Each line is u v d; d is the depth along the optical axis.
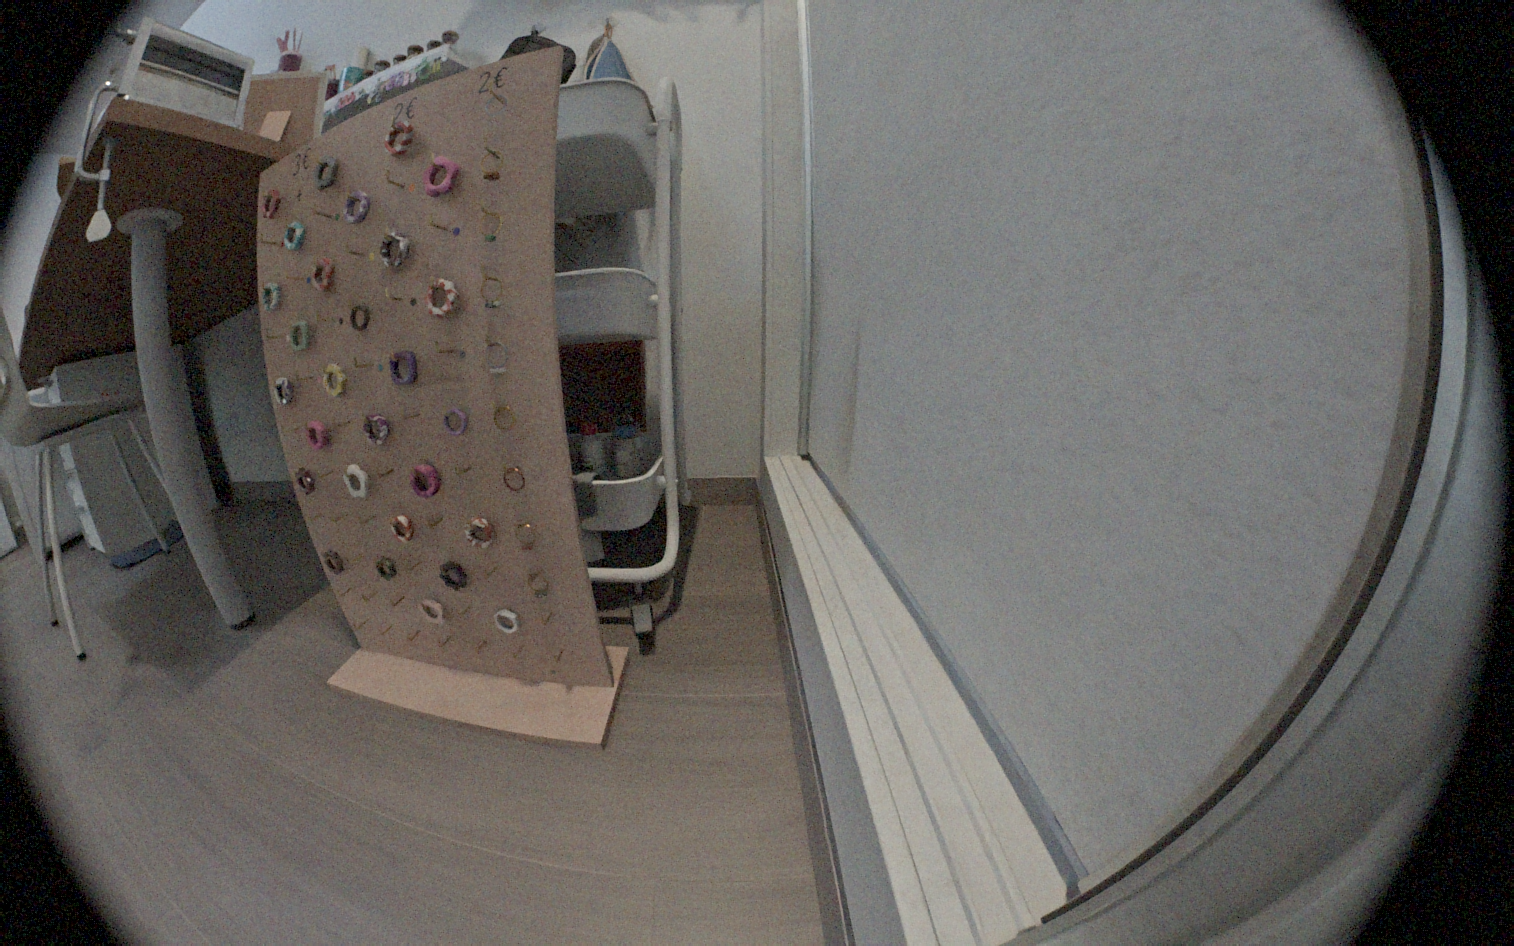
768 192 0.538
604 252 0.743
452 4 0.446
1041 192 0.112
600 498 0.474
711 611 0.554
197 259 0.289
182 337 0.584
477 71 0.182
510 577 0.337
